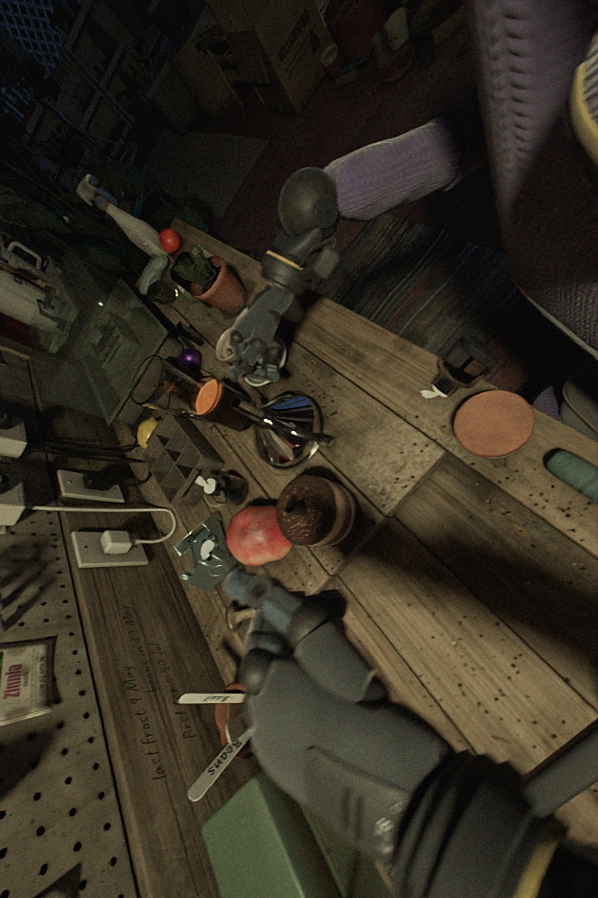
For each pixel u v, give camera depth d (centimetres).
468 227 138.4
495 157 25.3
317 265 32.9
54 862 26.9
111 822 30.7
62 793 30.2
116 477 71.3
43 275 126.4
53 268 126.2
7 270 105.0
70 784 31.0
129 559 54.3
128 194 256.1
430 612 37.9
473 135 37.3
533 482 32.8
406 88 177.7
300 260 37.2
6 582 41.4
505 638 33.6
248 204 240.2
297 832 26.9
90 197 78.2
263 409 47.1
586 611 30.7
